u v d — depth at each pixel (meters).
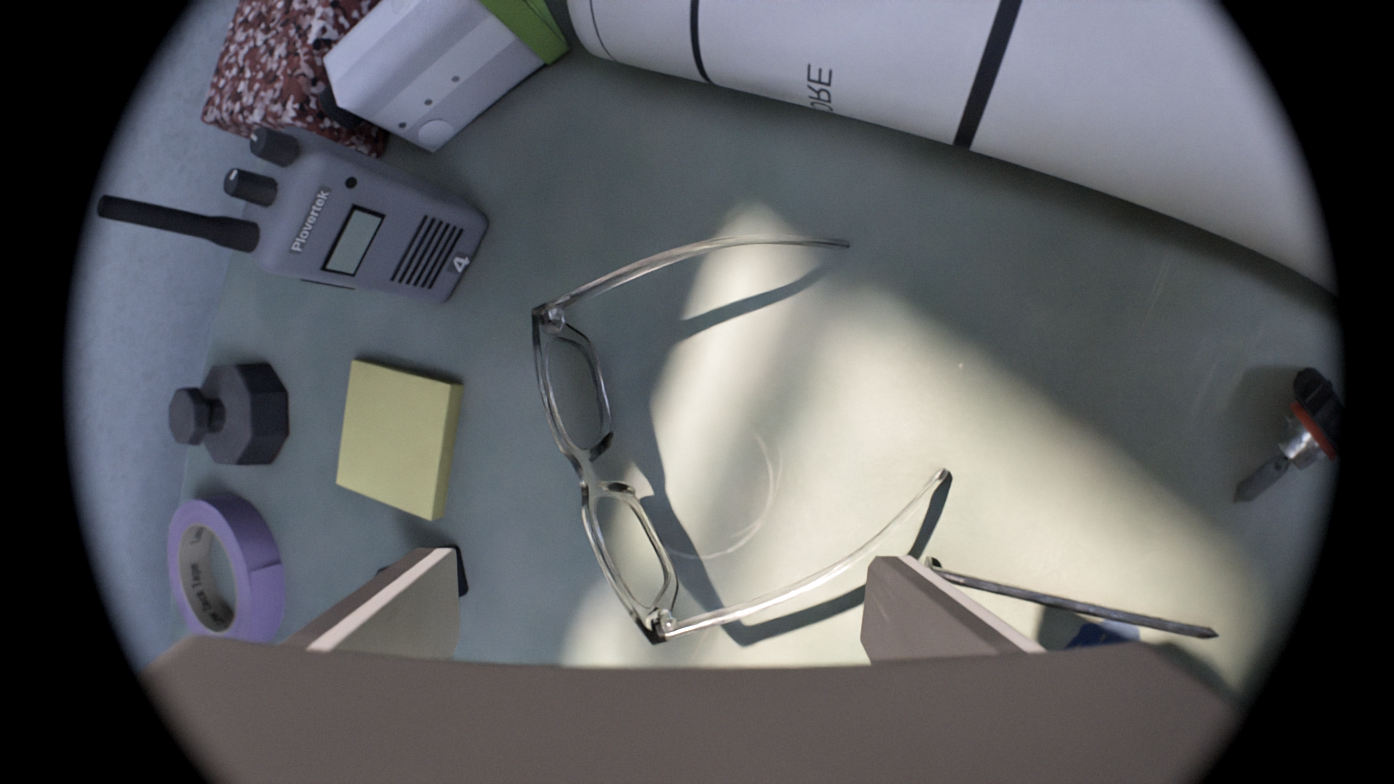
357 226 0.223
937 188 0.232
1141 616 0.202
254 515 0.347
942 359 0.231
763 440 0.253
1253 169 0.147
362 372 0.309
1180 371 0.204
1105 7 0.149
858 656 0.240
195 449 0.375
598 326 0.277
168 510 0.410
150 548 0.400
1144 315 0.209
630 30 0.217
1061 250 0.218
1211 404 0.201
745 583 0.255
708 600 0.260
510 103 0.293
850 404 0.242
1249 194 0.153
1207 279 0.201
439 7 0.224
